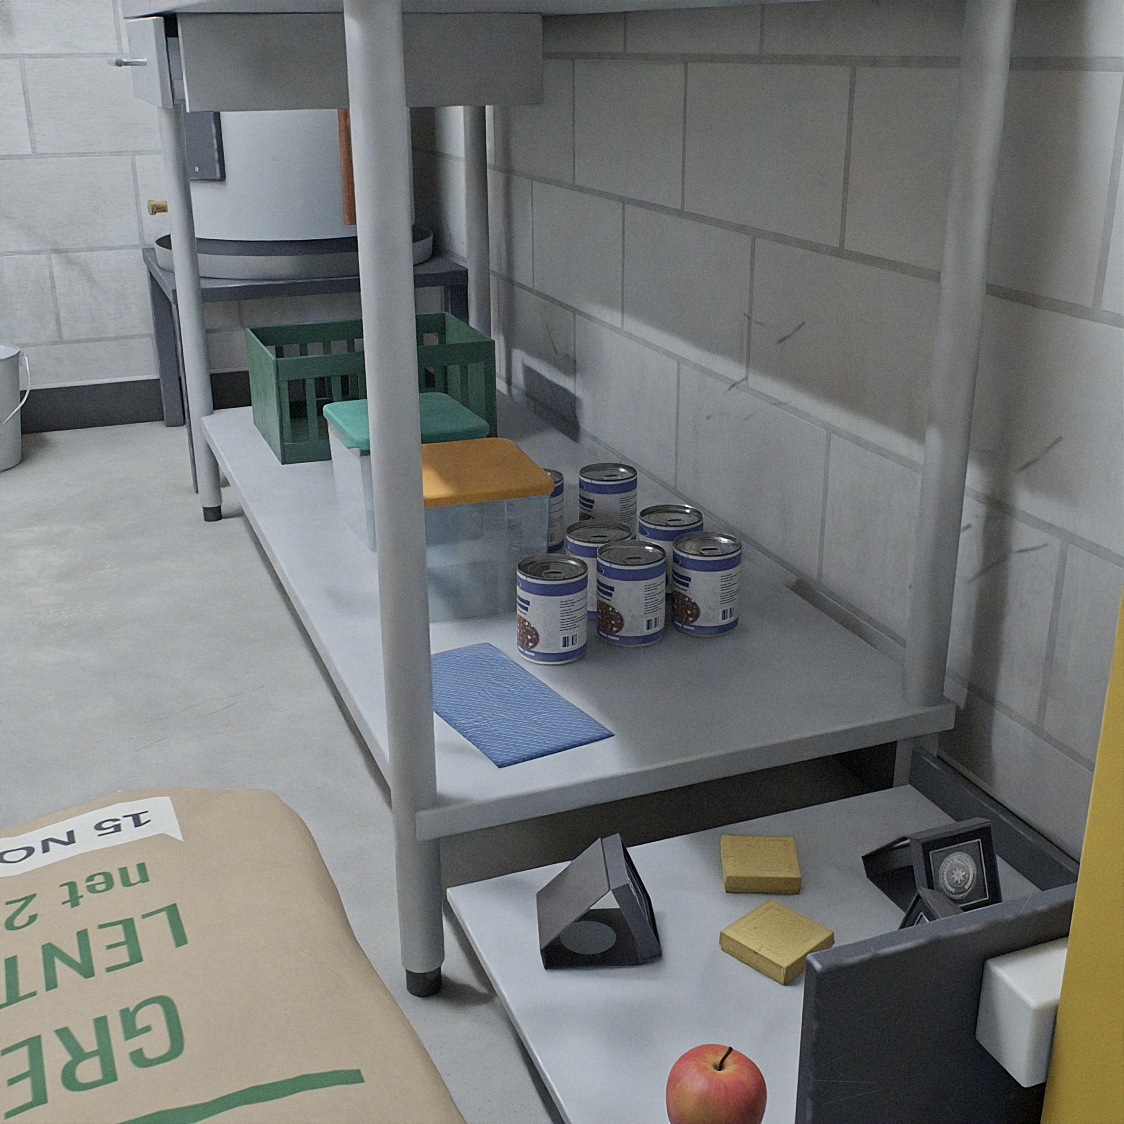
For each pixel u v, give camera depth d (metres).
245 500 1.980
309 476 2.079
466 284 2.705
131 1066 0.607
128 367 3.101
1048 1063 0.656
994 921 0.669
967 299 1.203
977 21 1.126
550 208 2.308
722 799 1.568
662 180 1.892
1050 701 1.275
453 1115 0.615
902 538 1.465
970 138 1.157
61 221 2.947
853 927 1.105
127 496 2.636
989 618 1.343
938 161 1.320
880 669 1.428
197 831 0.834
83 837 0.815
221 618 2.073
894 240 1.405
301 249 2.607
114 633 2.023
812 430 1.608
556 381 2.395
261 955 0.676
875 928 1.104
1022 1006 0.648
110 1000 0.649
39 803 1.570
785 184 1.589
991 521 1.320
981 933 0.667
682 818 1.530
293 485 2.038
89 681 1.871
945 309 1.216
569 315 2.293
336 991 0.671
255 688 1.847
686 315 1.879
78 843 0.808
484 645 1.486
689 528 1.569
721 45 1.685
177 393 3.091
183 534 2.429
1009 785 1.350
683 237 1.855
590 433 2.277
